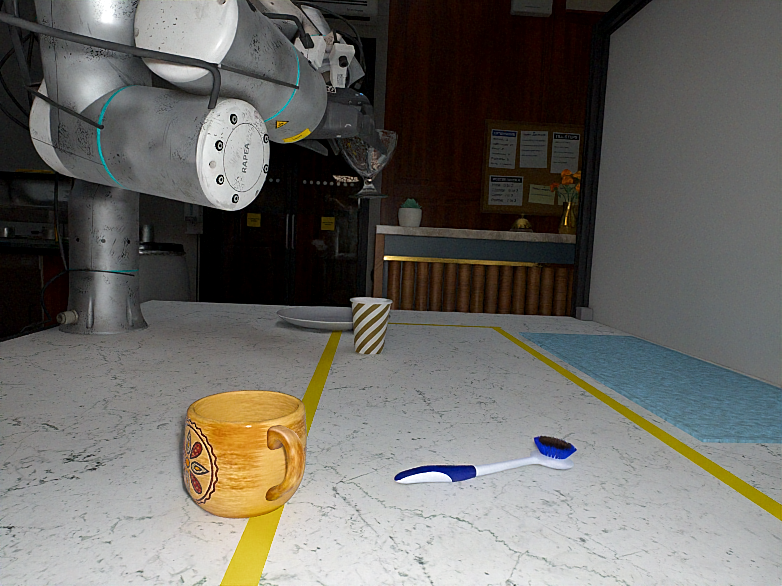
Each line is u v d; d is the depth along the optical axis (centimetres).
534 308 184.1
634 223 136.9
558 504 42.7
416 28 380.0
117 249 104.2
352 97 96.7
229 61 44.5
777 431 62.5
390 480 45.5
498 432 58.7
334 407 64.7
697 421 64.8
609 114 153.6
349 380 77.6
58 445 49.5
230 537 35.8
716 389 81.1
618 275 144.3
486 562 34.3
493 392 74.8
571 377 85.9
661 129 126.2
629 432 60.7
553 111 389.5
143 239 365.9
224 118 45.4
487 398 71.7
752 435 60.6
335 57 92.8
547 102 388.8
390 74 381.1
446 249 180.0
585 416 65.9
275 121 55.3
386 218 390.6
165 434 53.5
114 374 74.8
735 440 58.9
